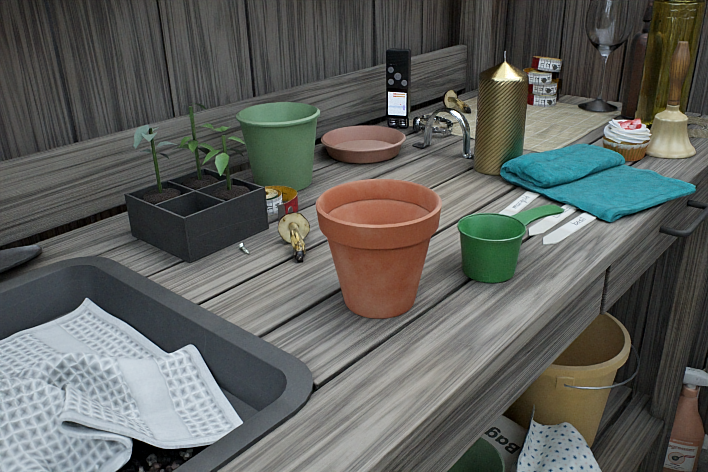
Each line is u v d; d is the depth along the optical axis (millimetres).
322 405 484
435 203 578
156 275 674
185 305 611
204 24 944
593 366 1137
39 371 529
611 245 710
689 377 1440
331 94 1089
